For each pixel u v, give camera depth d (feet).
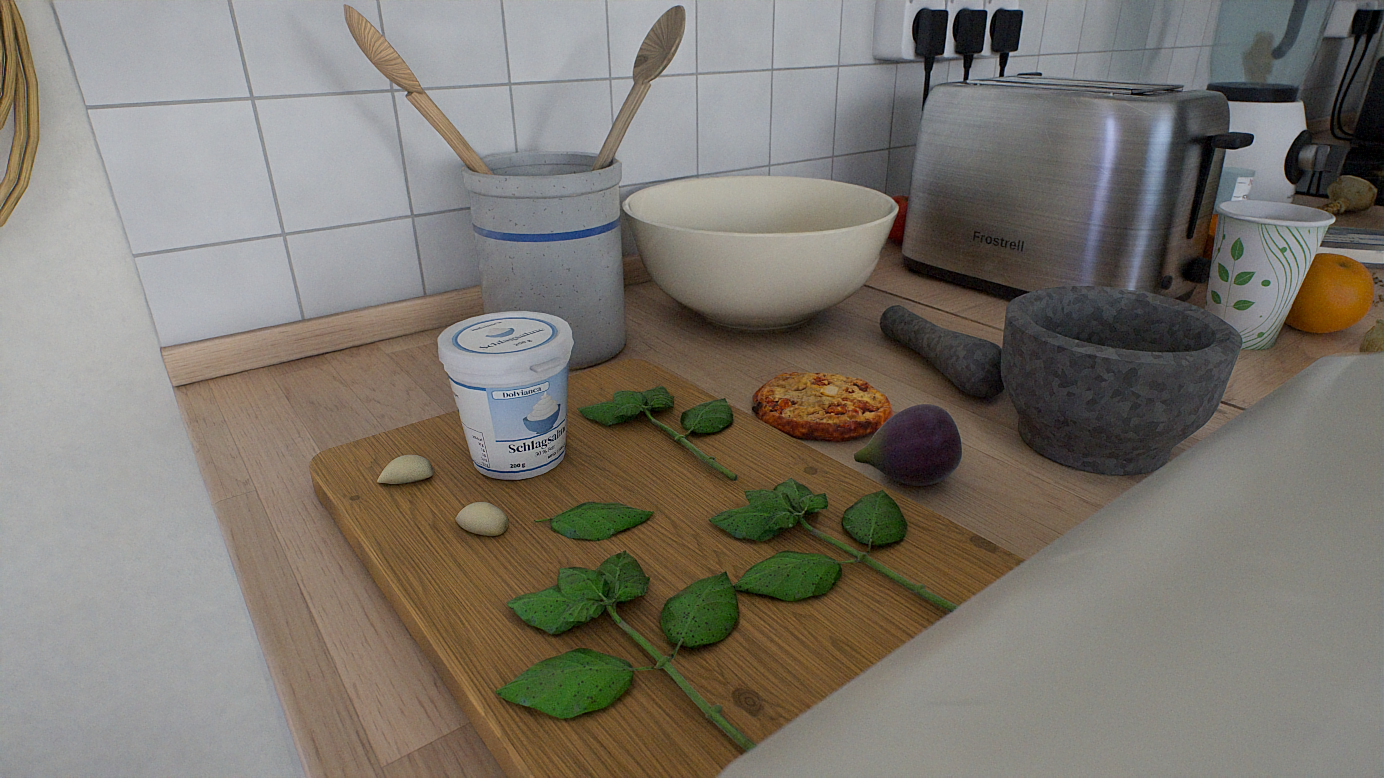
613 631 1.093
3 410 1.823
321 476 1.463
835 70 2.964
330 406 1.873
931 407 1.512
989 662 0.479
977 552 1.250
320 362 2.110
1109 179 2.194
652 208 2.472
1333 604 0.499
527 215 1.865
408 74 1.723
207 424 1.792
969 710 0.436
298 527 1.430
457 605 1.142
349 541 1.371
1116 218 2.213
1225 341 1.465
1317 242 2.022
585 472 1.473
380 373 2.044
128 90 1.747
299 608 1.235
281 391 1.948
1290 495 0.623
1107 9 3.893
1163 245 2.235
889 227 2.154
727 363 2.095
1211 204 2.355
